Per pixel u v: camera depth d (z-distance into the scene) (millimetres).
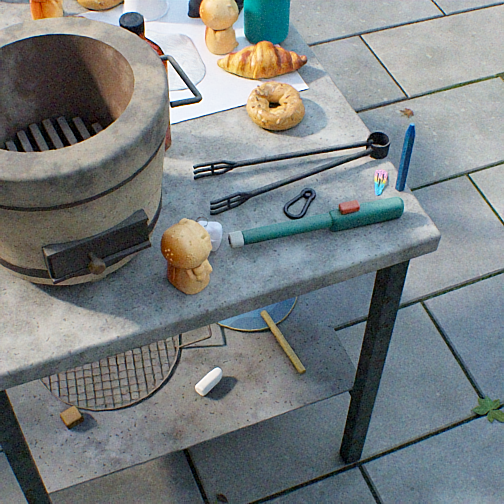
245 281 1108
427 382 1809
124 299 1088
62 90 1090
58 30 1046
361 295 1948
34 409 1492
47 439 1456
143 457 1441
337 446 1716
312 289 1136
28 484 1277
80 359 1053
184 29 1427
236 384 1532
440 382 1810
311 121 1295
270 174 1225
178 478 1668
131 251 1043
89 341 1048
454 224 2083
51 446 1449
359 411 1527
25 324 1061
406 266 1232
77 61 1064
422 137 2270
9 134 1085
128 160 934
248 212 1180
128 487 1654
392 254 1149
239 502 1639
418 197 2136
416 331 1889
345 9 2617
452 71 2444
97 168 910
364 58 2467
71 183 907
